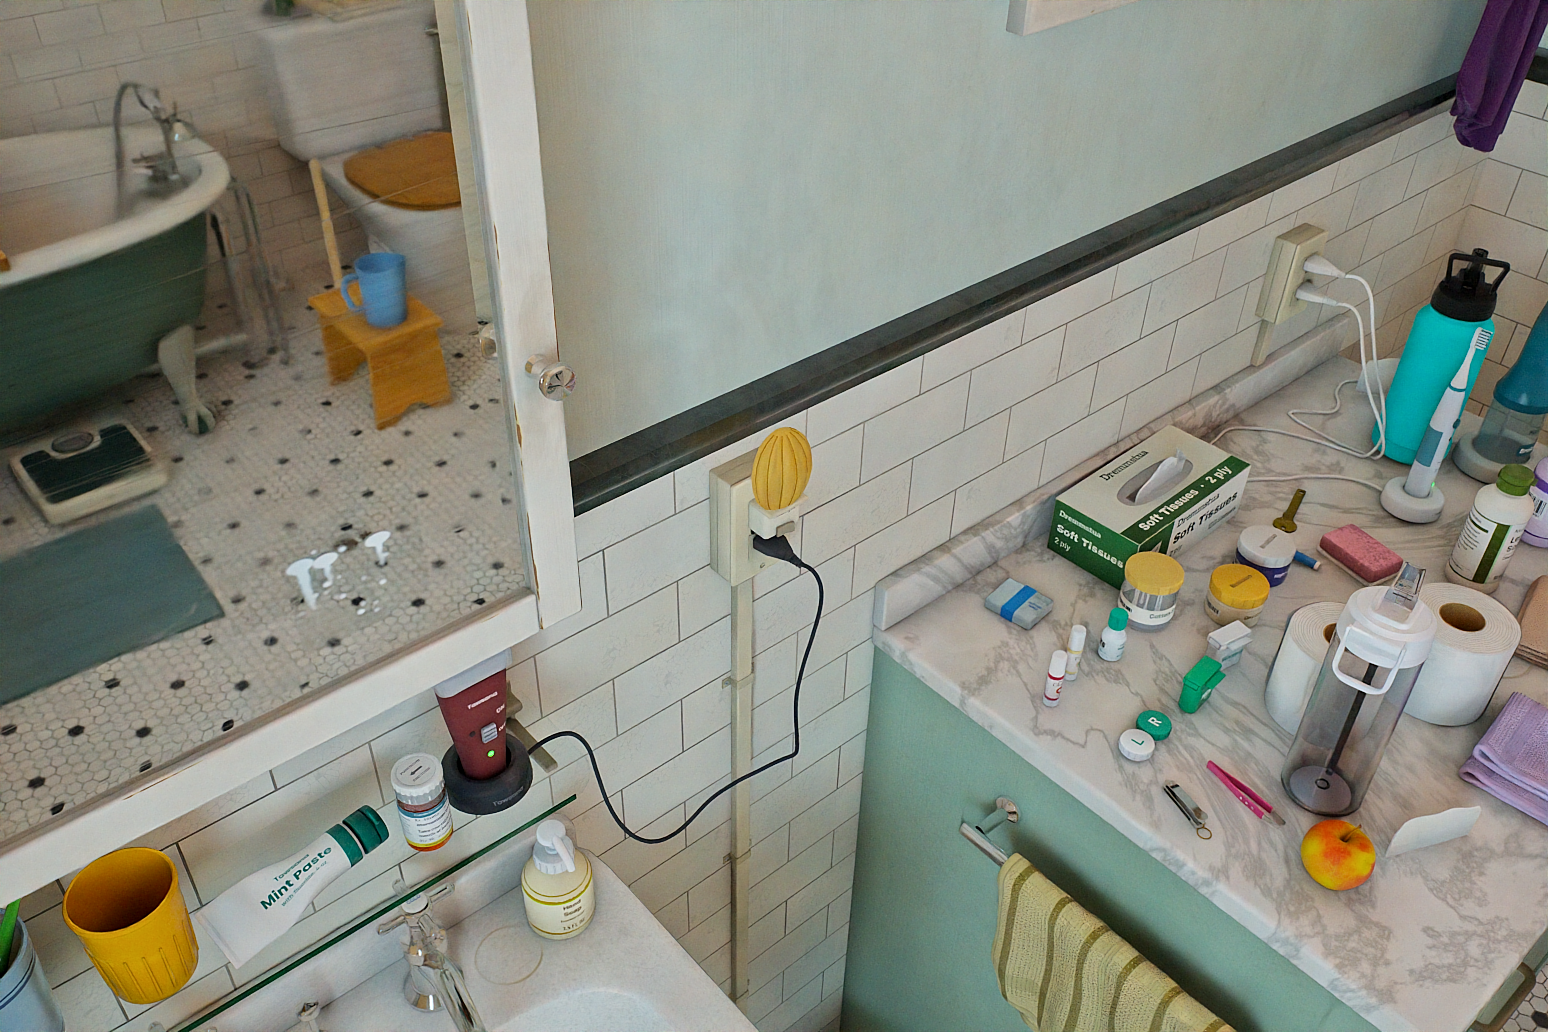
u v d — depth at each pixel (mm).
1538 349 1578
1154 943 1294
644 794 1315
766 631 1319
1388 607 1134
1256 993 1207
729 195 1018
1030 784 1348
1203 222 1503
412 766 951
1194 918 1233
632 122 923
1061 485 1552
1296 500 1632
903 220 1171
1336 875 1142
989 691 1365
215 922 909
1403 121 1700
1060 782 1296
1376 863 1198
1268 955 1175
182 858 959
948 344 1288
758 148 1014
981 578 1508
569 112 885
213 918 910
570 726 1184
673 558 1166
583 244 947
